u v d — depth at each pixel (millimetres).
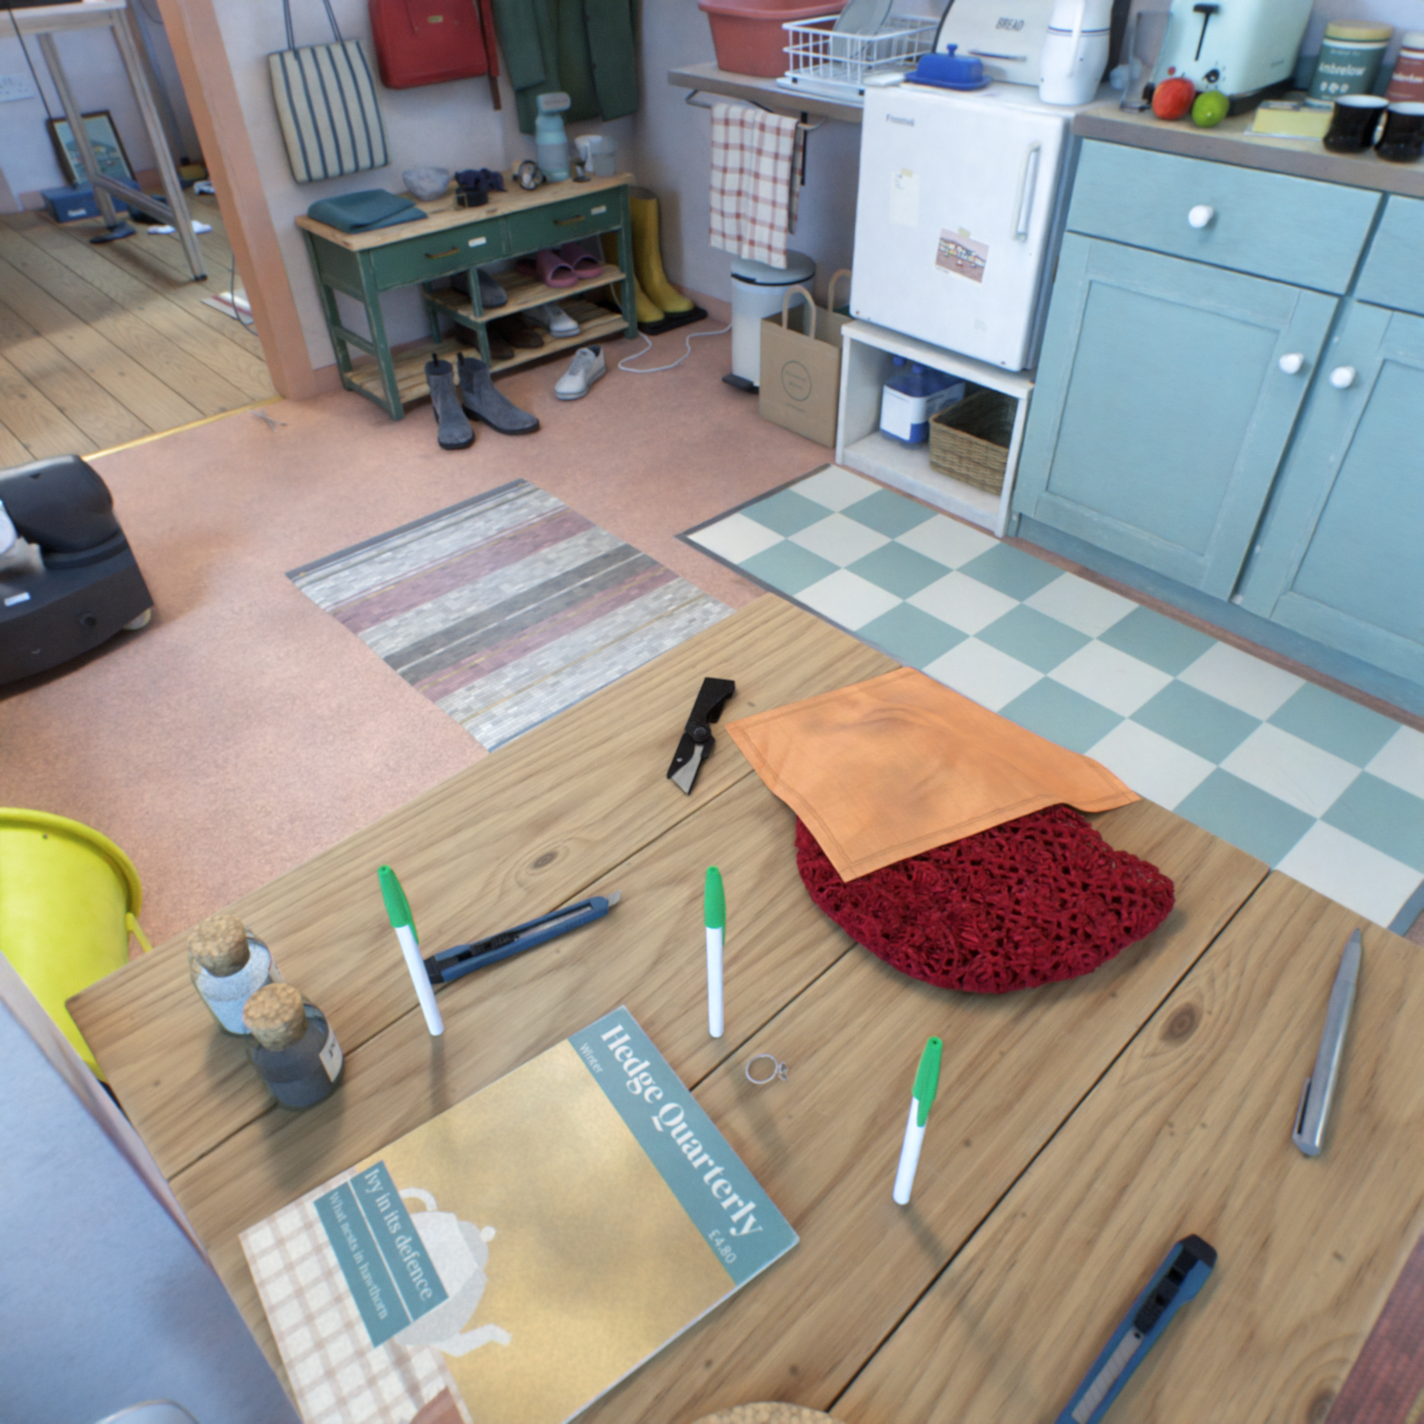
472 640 2214
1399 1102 593
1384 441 1798
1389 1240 536
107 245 4352
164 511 2660
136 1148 728
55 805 1866
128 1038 637
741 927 693
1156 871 693
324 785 1894
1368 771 1876
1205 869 724
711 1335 507
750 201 2568
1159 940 680
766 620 956
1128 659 2133
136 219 4571
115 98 4799
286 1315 513
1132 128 1865
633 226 3538
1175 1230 541
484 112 3136
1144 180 1889
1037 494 2366
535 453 2871
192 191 4972
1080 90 2004
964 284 2259
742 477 2749
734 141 2542
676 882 723
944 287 2299
